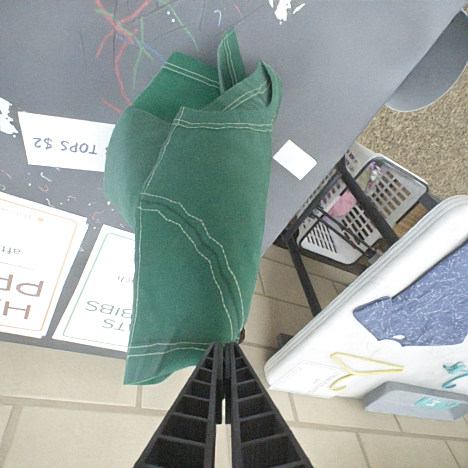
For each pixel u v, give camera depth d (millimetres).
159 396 702
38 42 310
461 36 839
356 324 707
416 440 1012
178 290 169
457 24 828
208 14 315
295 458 75
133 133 312
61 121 357
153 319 171
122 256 490
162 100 347
